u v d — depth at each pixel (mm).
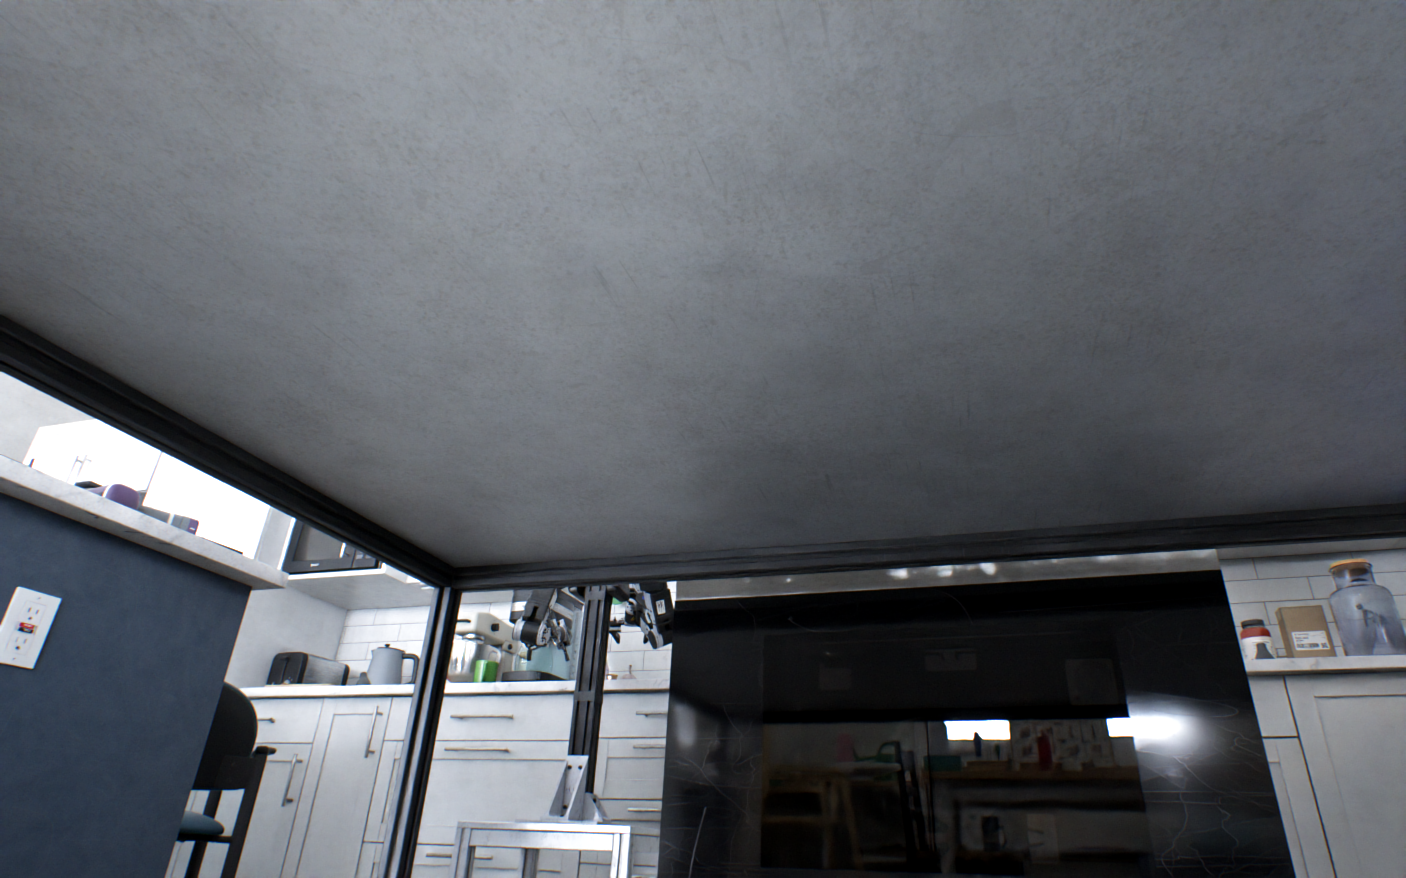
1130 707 1018
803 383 715
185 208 539
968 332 639
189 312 646
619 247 562
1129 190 499
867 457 840
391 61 433
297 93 454
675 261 574
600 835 1913
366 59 433
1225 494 896
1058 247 548
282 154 494
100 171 511
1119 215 519
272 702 3078
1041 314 615
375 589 3582
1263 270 561
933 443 808
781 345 663
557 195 519
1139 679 1029
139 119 473
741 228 542
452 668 3118
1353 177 483
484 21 411
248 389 754
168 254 582
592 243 559
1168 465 836
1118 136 463
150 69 442
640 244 559
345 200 528
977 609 1125
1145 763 986
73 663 1373
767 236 548
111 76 446
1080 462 836
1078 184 497
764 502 954
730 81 439
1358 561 2292
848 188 506
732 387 724
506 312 634
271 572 1707
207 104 462
